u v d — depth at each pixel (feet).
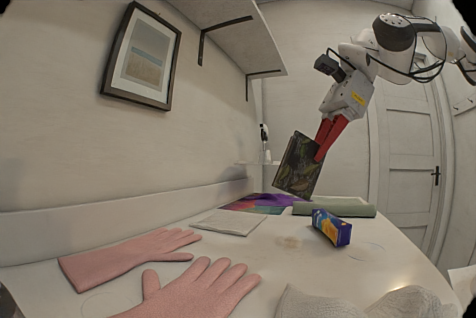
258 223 1.712
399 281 0.509
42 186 0.670
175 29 1.481
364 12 2.957
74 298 0.427
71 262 0.627
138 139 1.366
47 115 0.676
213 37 2.193
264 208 2.301
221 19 1.800
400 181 3.189
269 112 4.344
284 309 0.520
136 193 1.356
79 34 0.724
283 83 4.170
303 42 3.878
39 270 0.462
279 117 4.245
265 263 0.960
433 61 2.113
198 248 1.153
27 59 0.423
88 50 0.838
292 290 0.617
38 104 0.602
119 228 1.132
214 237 1.360
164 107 1.520
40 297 0.300
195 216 1.918
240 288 0.674
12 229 0.401
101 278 0.605
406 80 0.843
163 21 1.318
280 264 0.937
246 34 2.117
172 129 1.721
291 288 0.635
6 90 0.343
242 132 3.272
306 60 3.889
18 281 0.267
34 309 0.208
